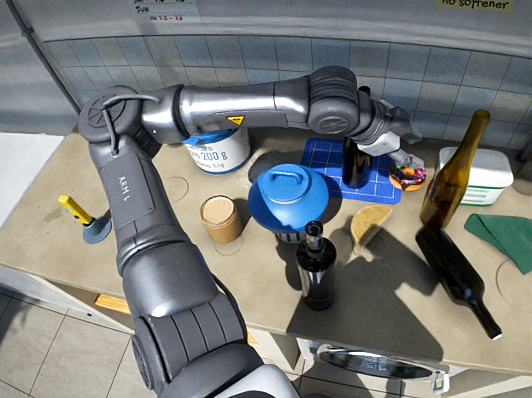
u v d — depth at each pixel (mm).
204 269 359
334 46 838
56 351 1617
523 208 866
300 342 1215
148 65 1001
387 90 915
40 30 950
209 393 273
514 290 748
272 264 827
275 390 240
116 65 1021
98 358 1591
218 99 438
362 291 774
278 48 874
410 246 829
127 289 342
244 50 899
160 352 296
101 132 422
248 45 883
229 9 814
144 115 439
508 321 711
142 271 328
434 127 985
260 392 109
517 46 734
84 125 432
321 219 889
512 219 825
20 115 1354
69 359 1592
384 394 1437
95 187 1008
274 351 1142
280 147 1044
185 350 301
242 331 343
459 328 713
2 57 1069
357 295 770
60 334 1667
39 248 899
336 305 760
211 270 829
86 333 1665
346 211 898
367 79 899
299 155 1020
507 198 886
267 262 831
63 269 856
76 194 999
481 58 775
